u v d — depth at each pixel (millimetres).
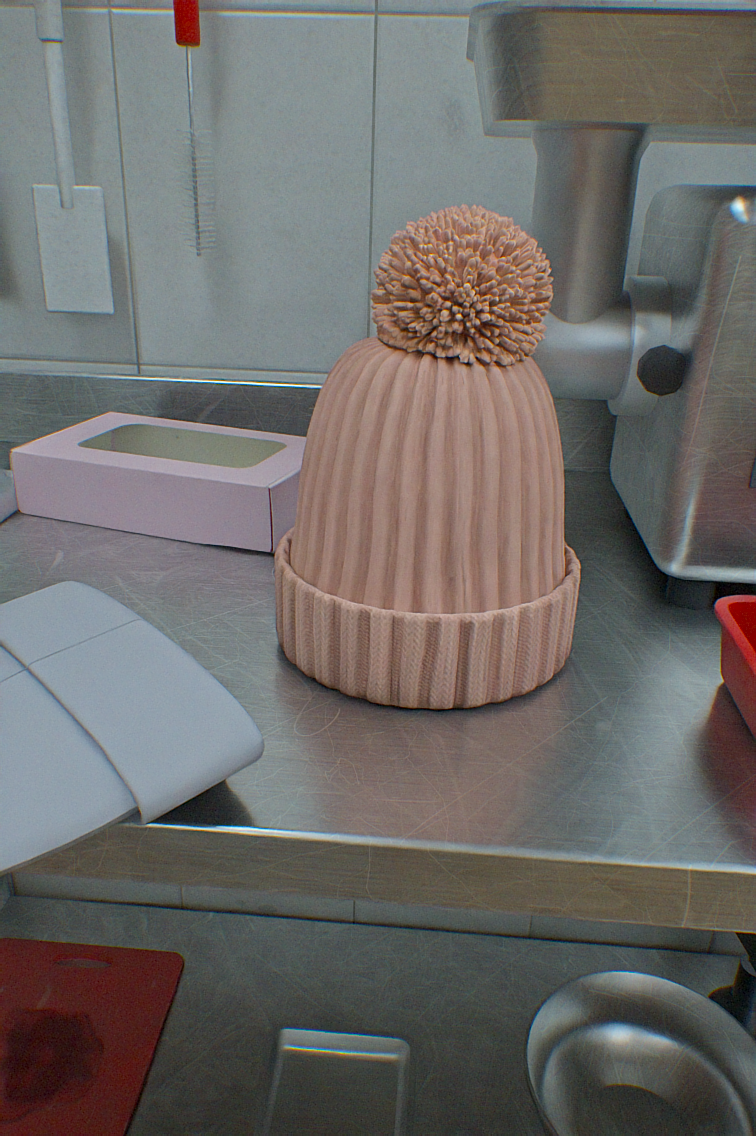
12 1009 1076
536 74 504
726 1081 975
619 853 410
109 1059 1019
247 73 837
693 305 572
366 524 495
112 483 741
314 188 874
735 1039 972
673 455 605
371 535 495
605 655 582
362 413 488
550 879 414
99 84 851
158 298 929
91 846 428
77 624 480
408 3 804
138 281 924
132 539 740
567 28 489
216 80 842
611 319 640
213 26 824
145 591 650
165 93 850
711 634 614
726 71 495
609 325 640
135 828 421
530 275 474
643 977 1030
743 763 477
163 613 618
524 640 513
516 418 483
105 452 765
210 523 724
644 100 506
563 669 564
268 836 417
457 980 1148
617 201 611
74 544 727
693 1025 1010
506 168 853
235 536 720
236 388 944
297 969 1156
